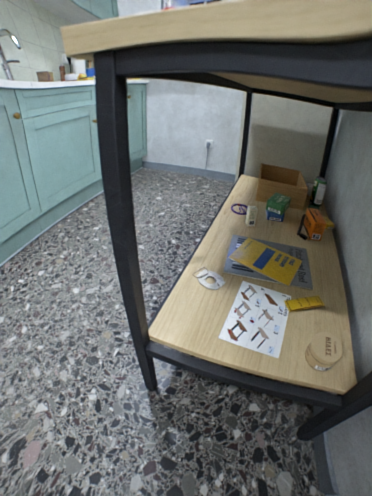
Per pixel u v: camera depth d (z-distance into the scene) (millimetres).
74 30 202
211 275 701
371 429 385
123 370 745
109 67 218
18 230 1216
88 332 859
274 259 763
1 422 558
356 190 781
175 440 562
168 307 608
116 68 219
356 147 818
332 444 482
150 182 2098
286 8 141
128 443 546
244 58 176
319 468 491
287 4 140
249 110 1218
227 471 498
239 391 695
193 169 2256
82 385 679
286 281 679
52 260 1197
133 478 481
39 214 1287
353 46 144
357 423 422
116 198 316
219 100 1823
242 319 580
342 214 925
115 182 302
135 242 381
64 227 1470
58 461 499
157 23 174
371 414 392
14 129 957
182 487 472
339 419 419
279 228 940
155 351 522
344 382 421
